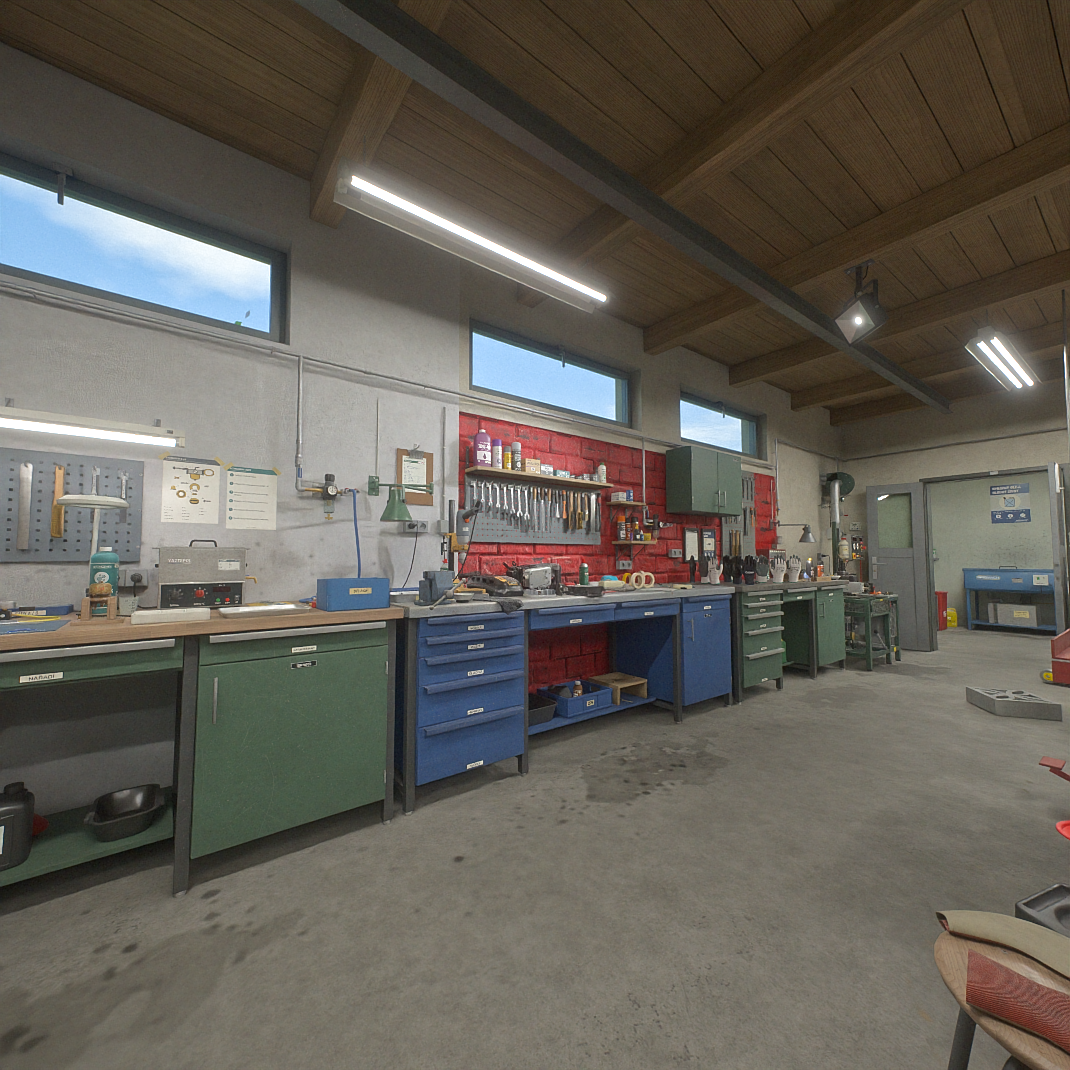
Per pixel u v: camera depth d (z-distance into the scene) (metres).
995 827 2.024
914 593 5.902
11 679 1.372
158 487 2.126
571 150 2.084
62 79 2.004
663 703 3.328
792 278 3.188
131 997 1.243
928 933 1.451
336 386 2.599
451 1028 1.152
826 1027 1.161
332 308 2.604
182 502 2.174
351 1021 1.170
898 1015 1.194
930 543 5.953
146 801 1.892
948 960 0.743
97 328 2.029
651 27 1.833
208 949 1.387
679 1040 1.125
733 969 1.316
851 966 1.331
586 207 2.736
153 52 1.931
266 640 1.751
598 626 3.723
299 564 2.453
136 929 1.465
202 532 2.214
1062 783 2.429
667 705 3.300
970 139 2.326
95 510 1.916
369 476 2.681
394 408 2.791
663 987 1.260
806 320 3.385
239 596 2.024
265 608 1.945
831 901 1.577
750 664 3.737
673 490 4.222
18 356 1.889
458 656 2.189
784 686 4.202
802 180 2.558
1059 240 3.066
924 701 3.787
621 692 3.490
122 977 1.300
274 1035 1.139
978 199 2.474
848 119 2.211
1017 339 4.282
